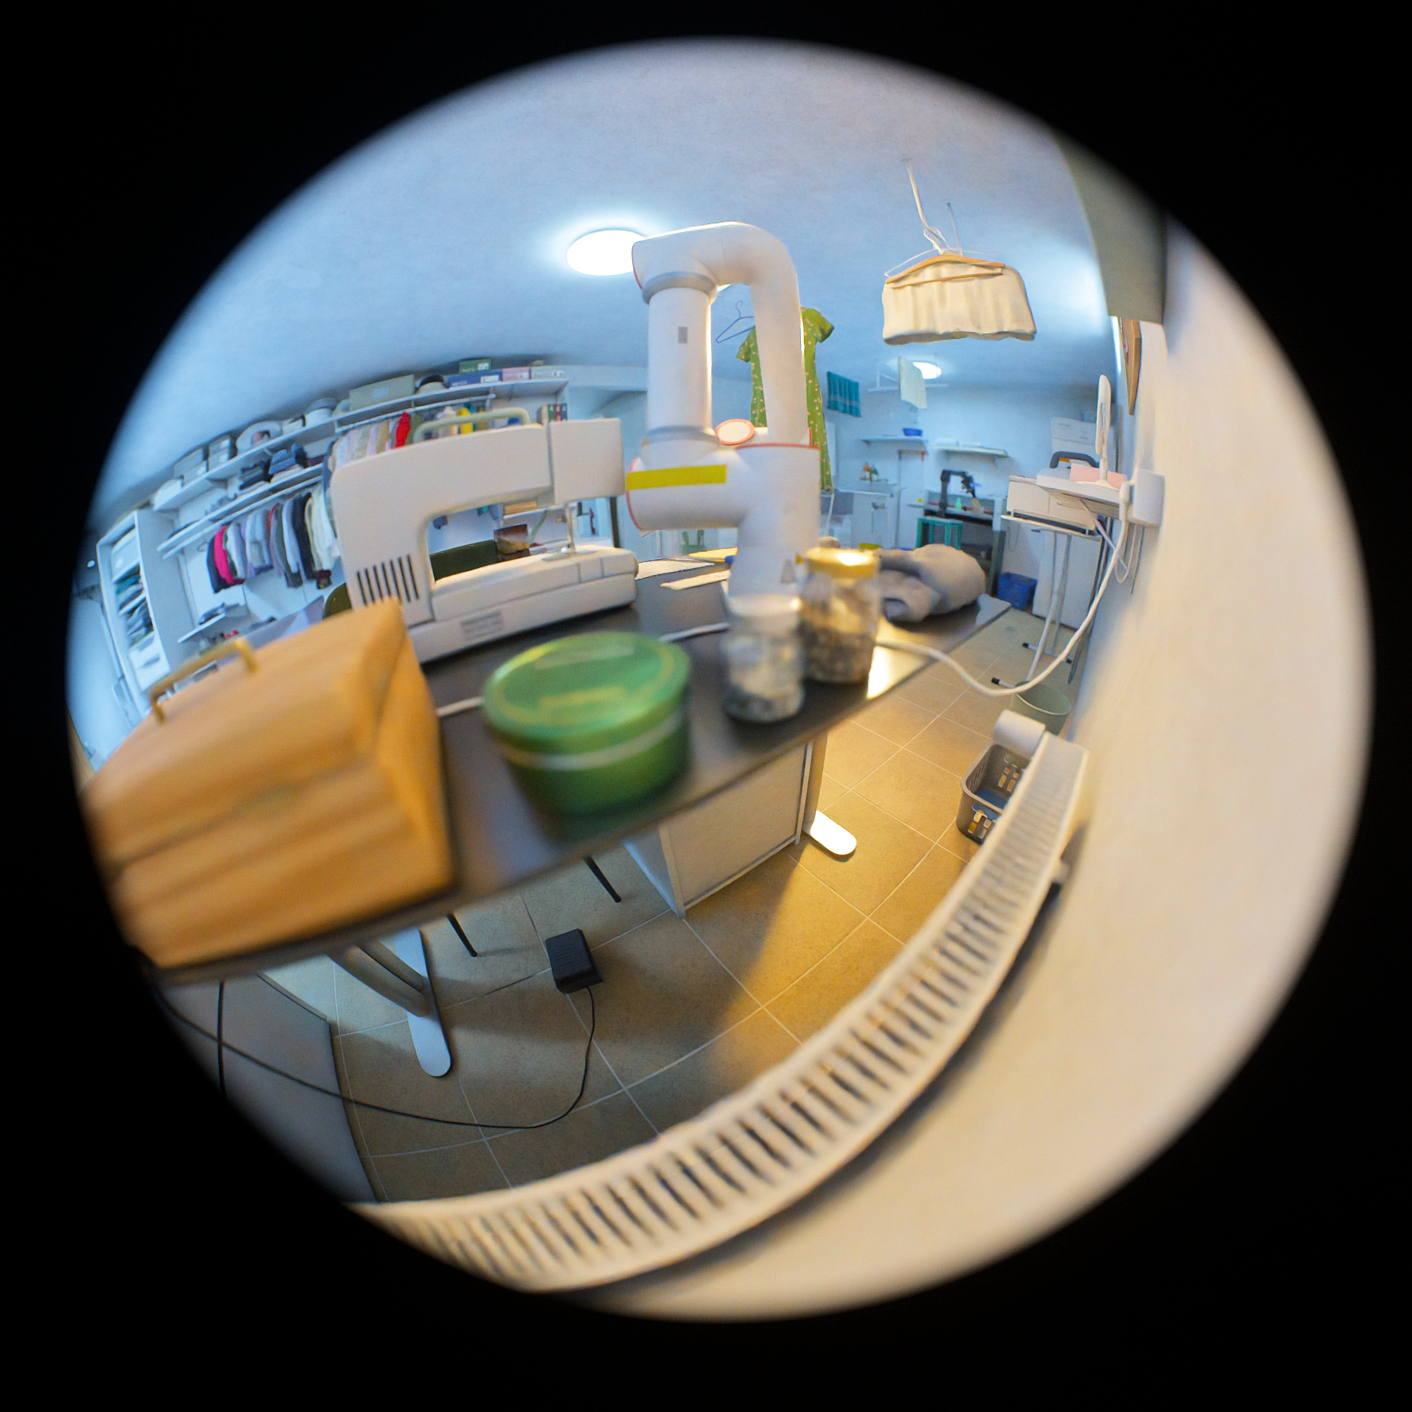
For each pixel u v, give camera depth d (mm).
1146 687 235
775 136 322
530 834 197
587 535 6191
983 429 2922
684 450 457
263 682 107
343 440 1419
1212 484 92
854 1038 518
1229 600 80
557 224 718
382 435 1585
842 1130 88
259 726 79
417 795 158
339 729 105
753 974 681
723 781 241
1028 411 2438
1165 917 60
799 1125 94
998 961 154
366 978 372
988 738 1362
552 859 183
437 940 674
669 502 487
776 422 604
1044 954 168
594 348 2268
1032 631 2463
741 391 3642
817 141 324
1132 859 122
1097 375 1380
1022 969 188
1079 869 216
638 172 494
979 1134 54
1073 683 1706
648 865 853
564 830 202
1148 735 185
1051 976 130
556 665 257
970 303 613
